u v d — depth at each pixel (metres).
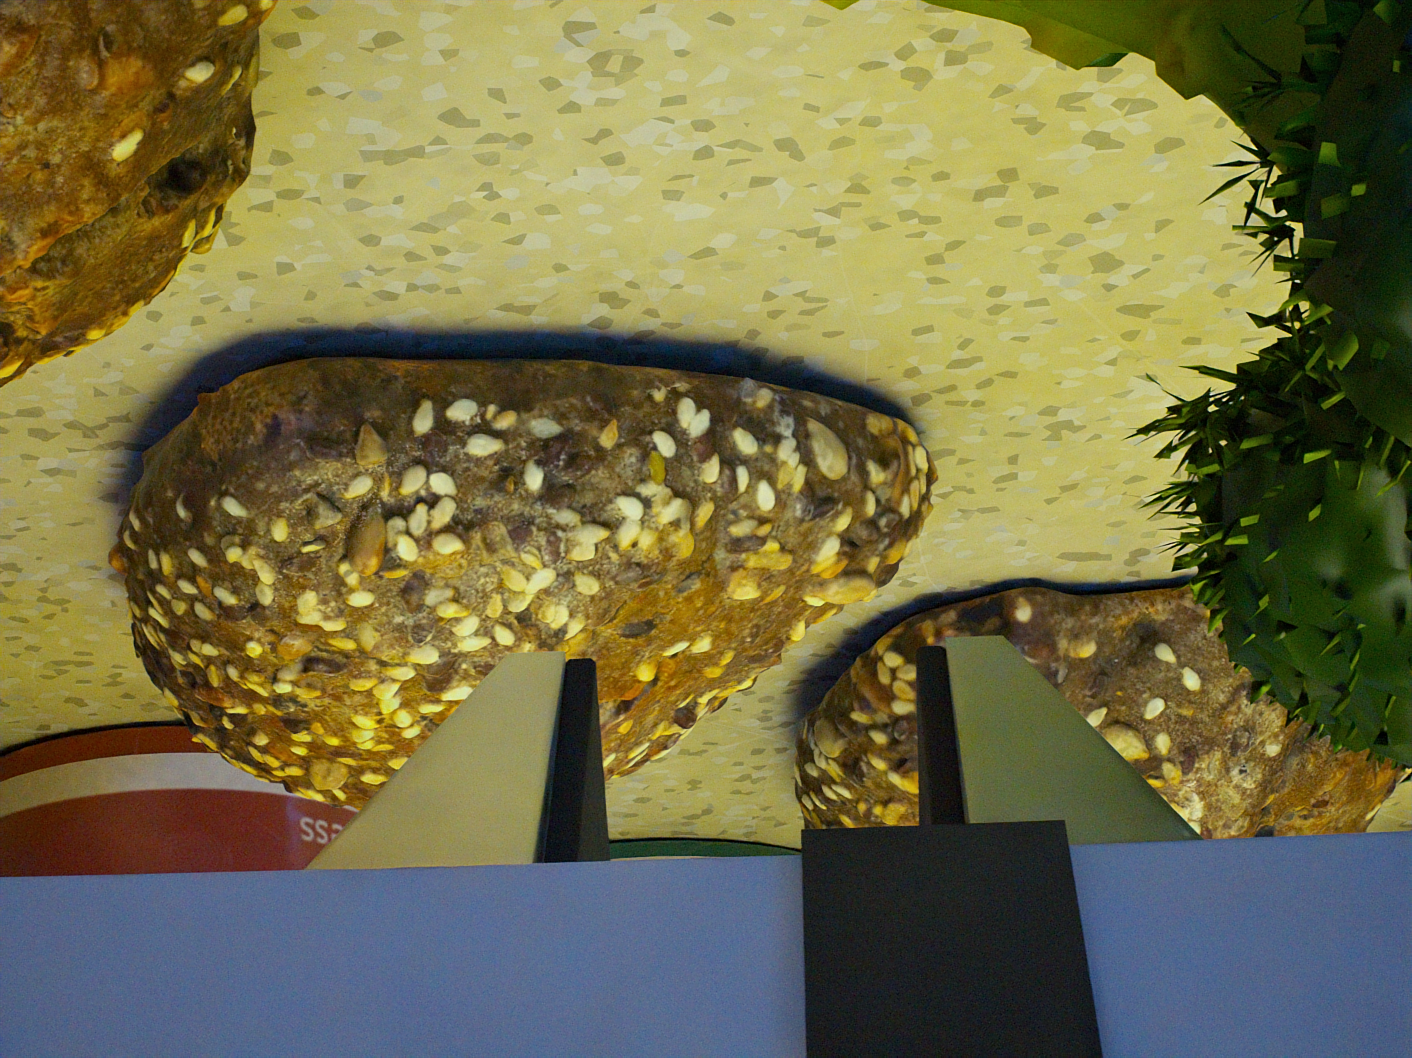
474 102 0.358
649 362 0.420
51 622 0.481
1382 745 0.234
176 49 0.307
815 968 0.136
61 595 0.473
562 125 0.364
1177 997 0.134
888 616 0.508
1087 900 0.141
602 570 0.406
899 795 0.512
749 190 0.381
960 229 0.394
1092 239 0.400
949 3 0.271
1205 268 0.409
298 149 0.364
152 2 0.302
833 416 0.421
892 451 0.426
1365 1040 0.130
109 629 0.486
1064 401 0.442
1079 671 0.499
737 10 0.345
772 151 0.373
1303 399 0.213
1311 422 0.223
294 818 0.523
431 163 0.369
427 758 0.193
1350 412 0.220
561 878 0.145
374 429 0.396
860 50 0.355
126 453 0.431
